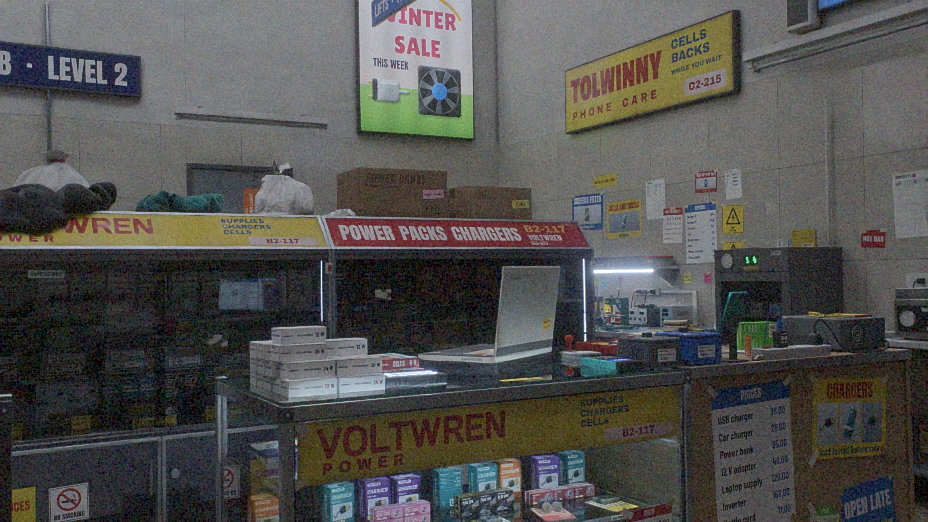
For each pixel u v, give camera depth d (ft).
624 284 22.779
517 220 13.150
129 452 10.012
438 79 27.009
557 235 13.266
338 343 6.566
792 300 16.350
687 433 7.425
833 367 8.386
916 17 14.643
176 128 23.362
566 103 24.638
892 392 8.793
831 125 17.319
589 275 13.359
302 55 25.109
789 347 8.191
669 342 7.543
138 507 10.047
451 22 27.280
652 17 21.818
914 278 15.712
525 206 13.530
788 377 8.081
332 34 25.568
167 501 10.201
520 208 13.481
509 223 13.038
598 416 7.002
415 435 6.213
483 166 27.952
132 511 10.015
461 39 27.439
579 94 24.110
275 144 24.658
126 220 10.389
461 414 6.397
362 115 25.749
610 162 23.258
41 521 9.570
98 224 10.196
